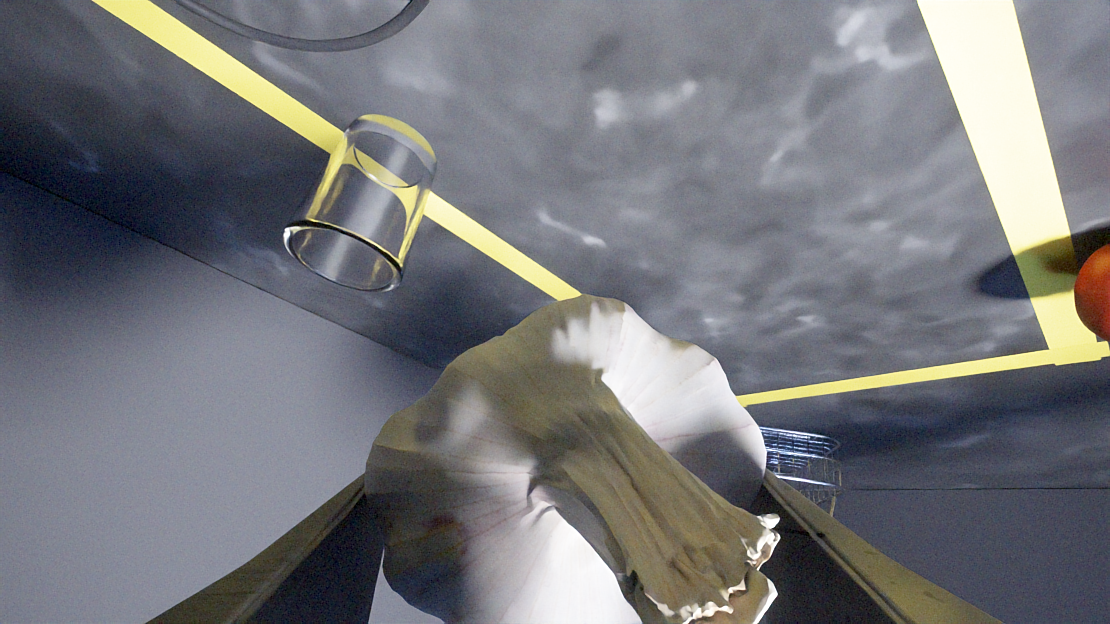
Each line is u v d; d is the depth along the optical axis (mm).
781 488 80
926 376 426
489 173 302
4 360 368
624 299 401
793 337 408
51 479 371
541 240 352
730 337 425
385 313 500
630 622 62
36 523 361
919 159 244
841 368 440
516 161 290
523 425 60
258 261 450
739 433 71
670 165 273
